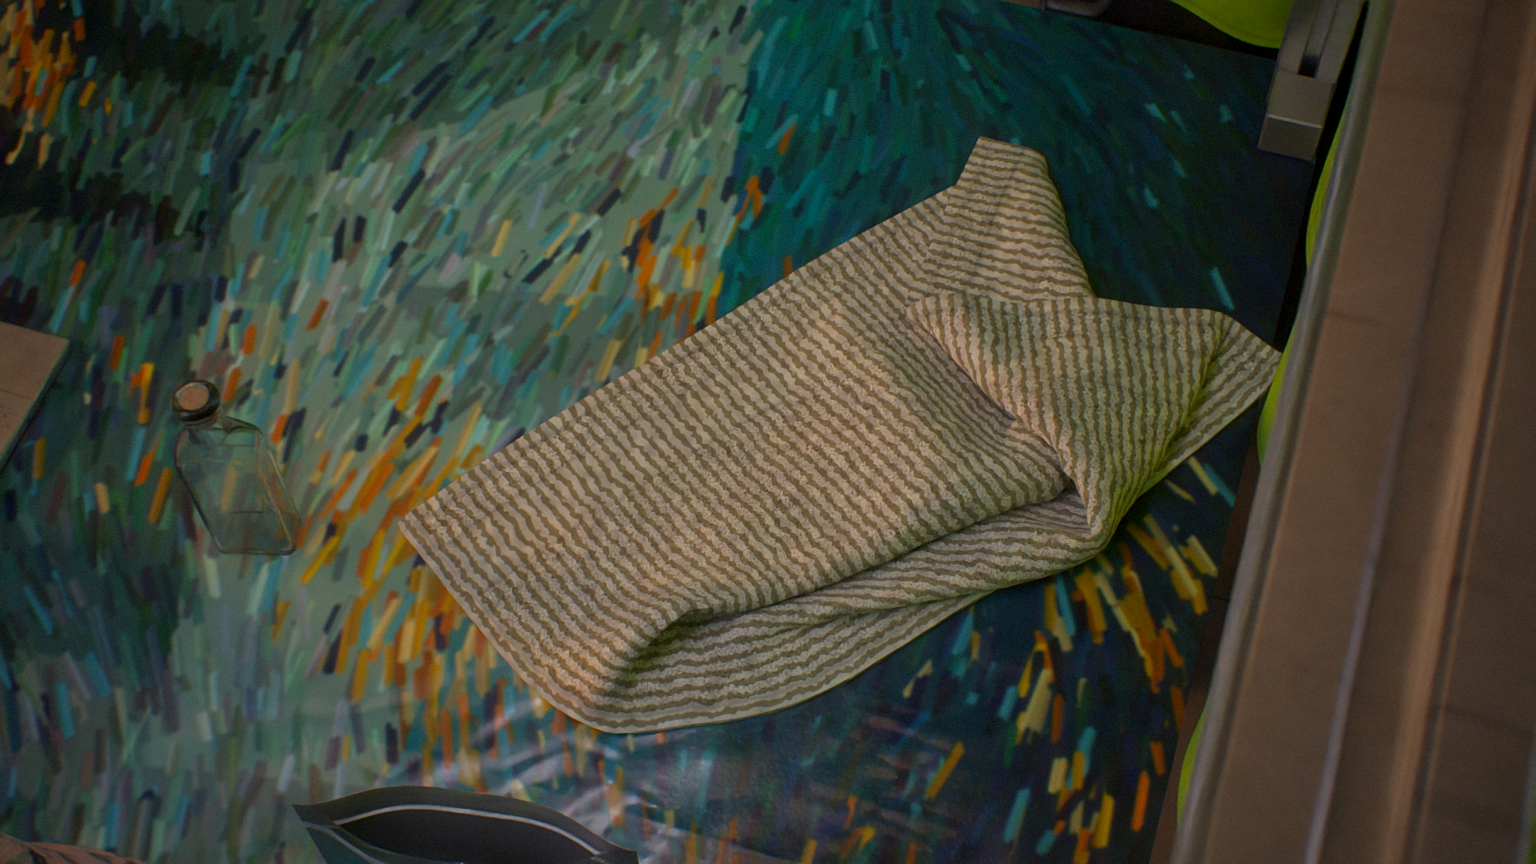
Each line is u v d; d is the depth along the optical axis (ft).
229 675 3.873
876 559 3.890
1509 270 1.016
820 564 3.887
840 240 4.363
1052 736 3.782
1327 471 0.957
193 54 4.660
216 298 4.315
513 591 3.938
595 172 4.468
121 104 4.589
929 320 4.156
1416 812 0.874
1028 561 3.888
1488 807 0.873
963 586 3.878
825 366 4.156
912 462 3.929
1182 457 4.063
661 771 3.760
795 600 3.887
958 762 3.759
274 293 4.319
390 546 4.008
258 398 4.187
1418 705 0.926
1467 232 1.062
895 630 3.882
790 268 4.328
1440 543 0.970
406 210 4.424
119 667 3.886
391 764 3.776
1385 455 0.961
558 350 4.233
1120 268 4.313
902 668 3.856
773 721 3.806
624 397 4.157
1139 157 4.462
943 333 4.129
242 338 4.262
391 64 4.634
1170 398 4.056
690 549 3.961
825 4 4.703
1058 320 4.147
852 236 4.368
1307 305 1.108
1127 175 4.438
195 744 3.803
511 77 4.609
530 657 3.867
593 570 3.958
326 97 4.589
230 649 3.901
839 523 3.943
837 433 4.049
